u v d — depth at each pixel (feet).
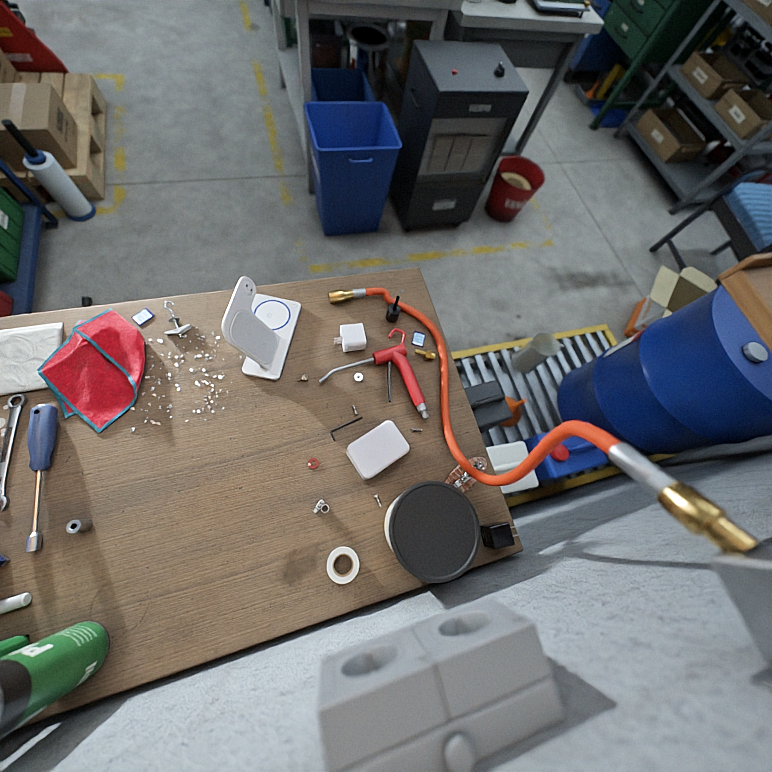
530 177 6.465
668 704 0.634
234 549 1.627
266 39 7.998
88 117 5.633
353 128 5.230
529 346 3.979
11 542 1.515
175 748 0.936
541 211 7.086
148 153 6.136
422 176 5.172
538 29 4.748
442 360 2.139
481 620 0.837
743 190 5.734
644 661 0.766
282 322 2.089
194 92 6.934
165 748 0.950
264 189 6.210
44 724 1.356
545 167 7.677
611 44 8.483
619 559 1.413
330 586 1.627
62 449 1.683
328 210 5.447
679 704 0.627
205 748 0.898
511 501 3.710
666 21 6.667
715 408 2.652
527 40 5.045
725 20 6.967
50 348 1.846
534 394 4.264
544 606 1.175
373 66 6.052
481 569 1.809
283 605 1.571
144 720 1.153
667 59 7.520
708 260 7.264
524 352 4.091
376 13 4.199
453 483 1.856
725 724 0.564
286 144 6.744
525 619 0.734
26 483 1.607
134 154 6.080
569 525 2.244
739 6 6.029
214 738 0.932
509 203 6.308
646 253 7.061
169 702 1.239
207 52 7.491
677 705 0.626
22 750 1.181
